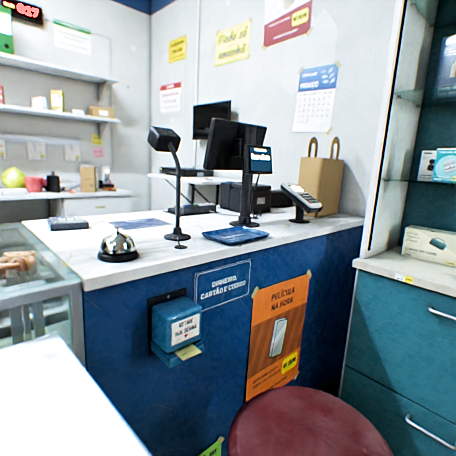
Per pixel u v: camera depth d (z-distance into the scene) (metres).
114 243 0.639
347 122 1.390
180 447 0.816
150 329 0.676
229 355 0.886
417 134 1.183
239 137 1.051
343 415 0.644
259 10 1.688
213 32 1.971
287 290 1.031
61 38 2.102
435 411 0.916
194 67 2.146
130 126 2.539
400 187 1.173
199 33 2.068
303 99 1.541
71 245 0.739
